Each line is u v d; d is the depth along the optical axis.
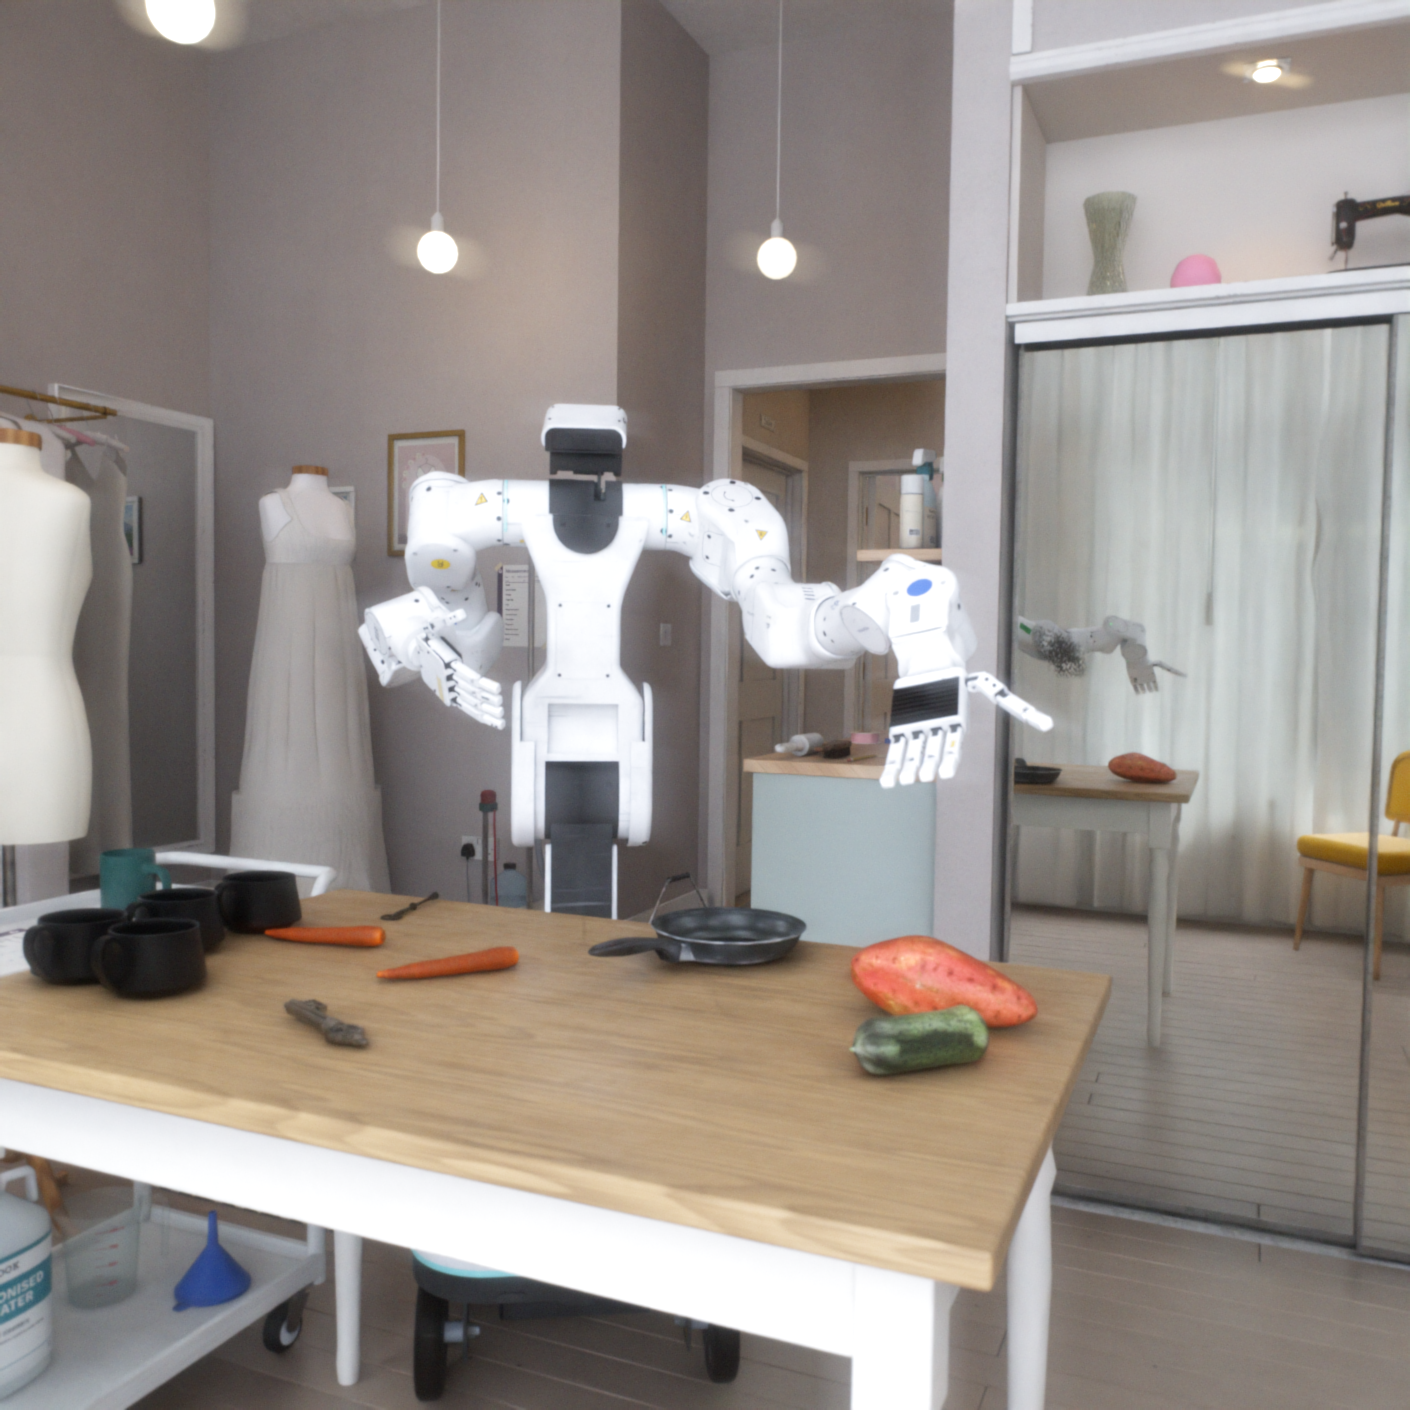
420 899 1.963
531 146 4.506
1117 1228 2.534
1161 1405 1.939
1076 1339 2.122
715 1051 1.247
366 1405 1.915
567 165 4.450
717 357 5.076
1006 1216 0.894
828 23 4.764
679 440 4.898
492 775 4.672
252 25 4.841
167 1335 1.867
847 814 2.845
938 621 1.329
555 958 1.607
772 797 2.916
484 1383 1.972
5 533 2.268
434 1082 1.147
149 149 4.833
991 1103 1.114
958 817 2.668
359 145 4.805
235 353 5.087
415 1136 1.023
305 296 4.935
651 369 4.652
